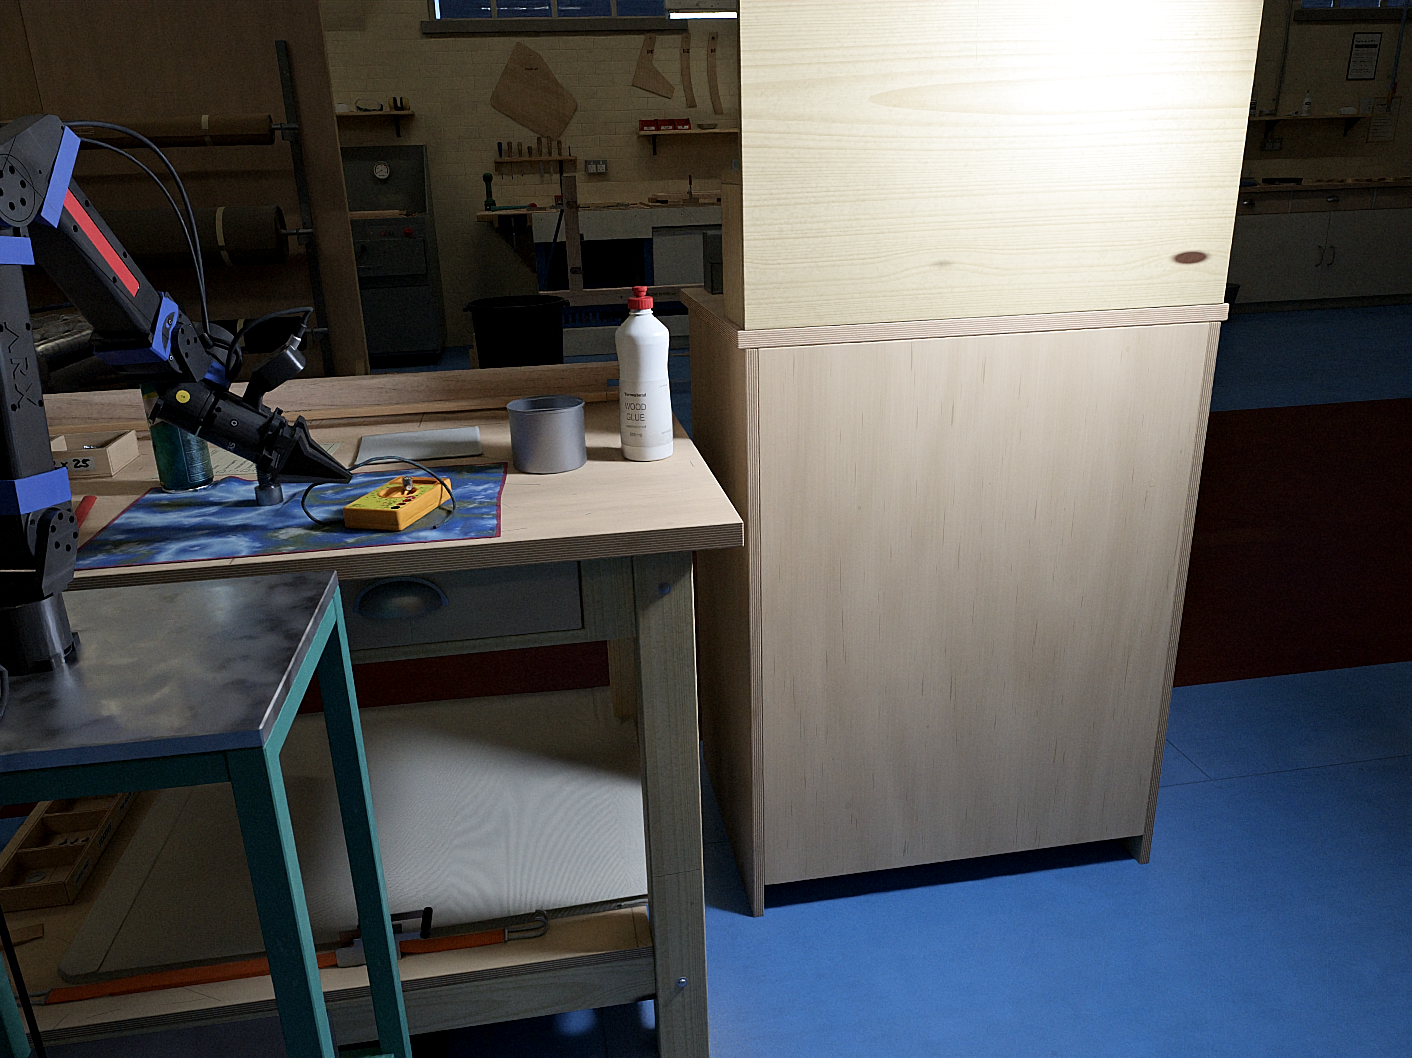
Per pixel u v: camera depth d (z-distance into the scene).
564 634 1.223
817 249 1.388
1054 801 1.748
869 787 1.679
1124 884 1.776
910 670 1.621
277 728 0.794
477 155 6.977
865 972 1.603
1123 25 1.359
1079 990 1.556
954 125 1.365
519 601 1.196
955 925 1.694
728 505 1.201
